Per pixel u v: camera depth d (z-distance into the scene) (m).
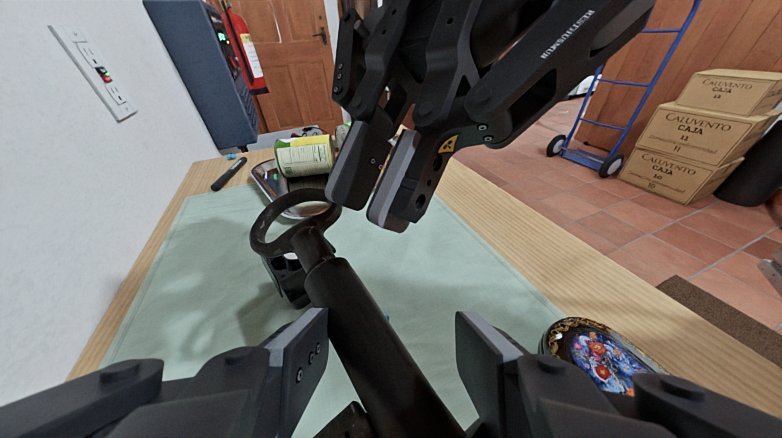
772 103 1.287
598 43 0.072
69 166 0.280
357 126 0.105
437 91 0.083
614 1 0.061
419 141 0.089
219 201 0.431
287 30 2.168
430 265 0.290
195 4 0.605
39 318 0.213
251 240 0.127
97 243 0.286
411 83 0.115
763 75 1.251
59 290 0.234
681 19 1.640
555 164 2.090
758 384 0.185
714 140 1.374
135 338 0.238
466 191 0.415
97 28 0.396
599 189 1.756
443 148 0.088
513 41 0.091
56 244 0.243
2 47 0.248
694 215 1.485
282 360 0.057
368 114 0.106
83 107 0.323
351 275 0.102
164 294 0.278
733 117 1.297
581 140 2.398
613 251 1.297
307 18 2.184
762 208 1.503
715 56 1.556
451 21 0.083
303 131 1.293
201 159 0.647
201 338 0.234
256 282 0.284
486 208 0.374
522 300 0.247
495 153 2.332
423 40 0.096
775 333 0.929
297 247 0.119
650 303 0.239
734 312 0.998
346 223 0.362
